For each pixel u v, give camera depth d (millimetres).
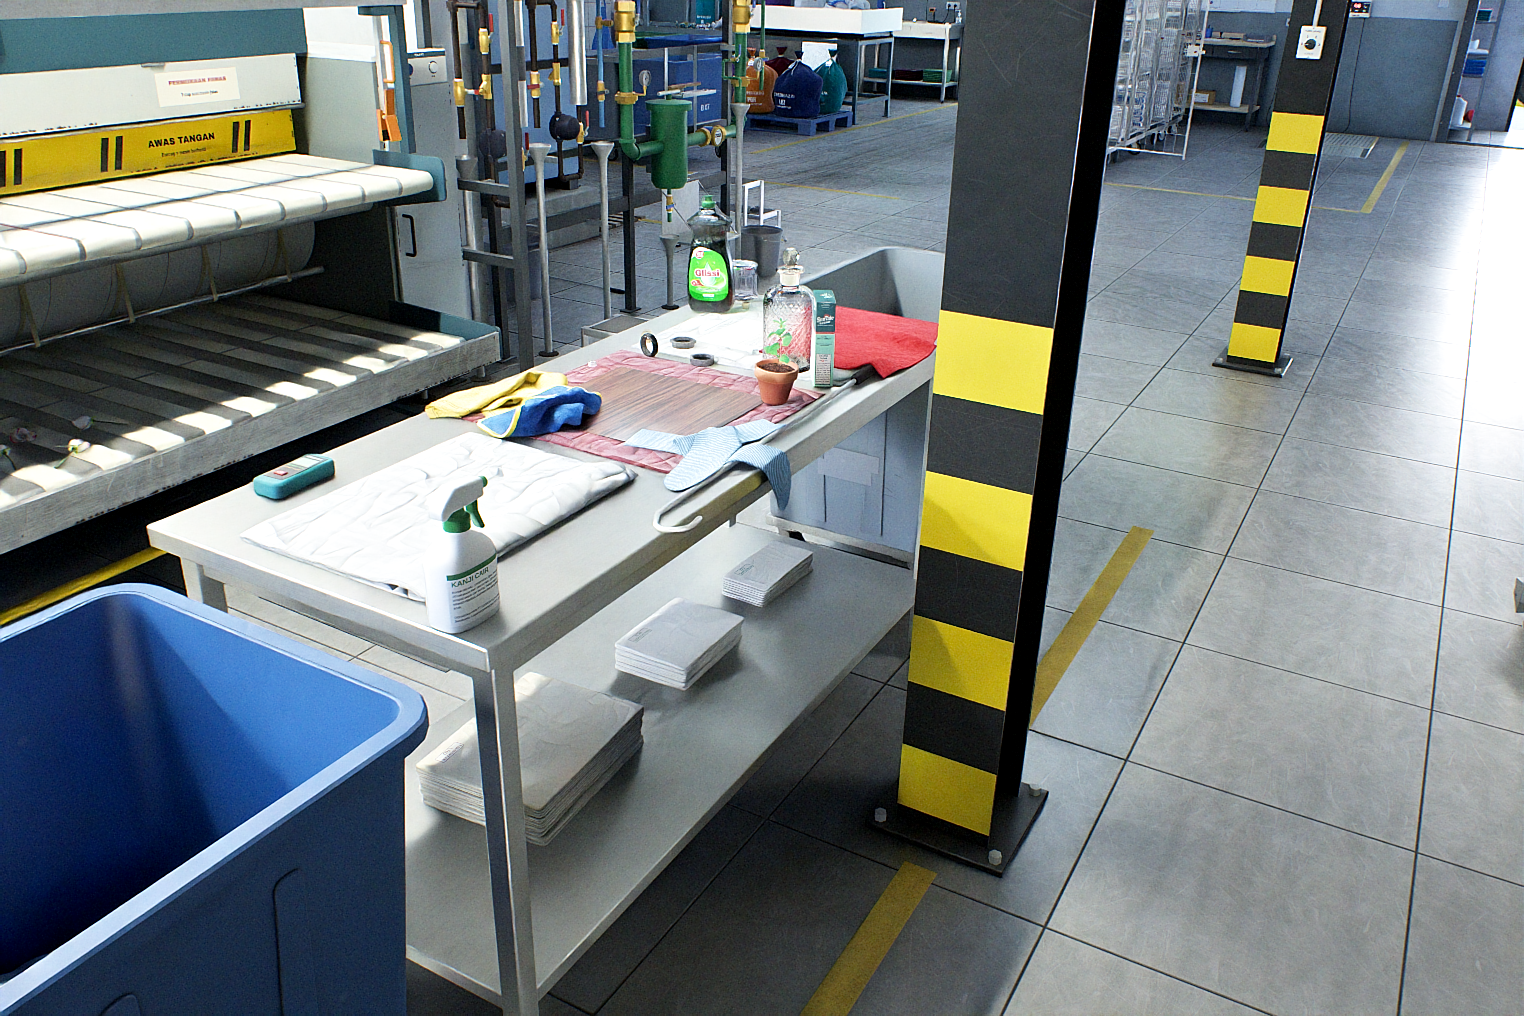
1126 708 2929
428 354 4065
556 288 6374
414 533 1760
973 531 2191
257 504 1858
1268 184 5092
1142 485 4176
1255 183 9979
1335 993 2128
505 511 1819
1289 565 3646
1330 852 2468
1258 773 2705
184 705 1742
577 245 7298
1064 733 2829
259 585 1688
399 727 1439
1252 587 3512
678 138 5681
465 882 2022
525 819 2091
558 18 6859
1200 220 8483
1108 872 2401
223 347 4043
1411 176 10549
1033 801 2573
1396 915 2307
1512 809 2607
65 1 2978
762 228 6806
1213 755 2763
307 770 1635
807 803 2575
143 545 3585
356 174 3956
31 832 1672
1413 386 5237
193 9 3278
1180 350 5633
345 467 1996
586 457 2059
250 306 4509
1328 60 4823
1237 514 3975
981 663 2282
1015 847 2439
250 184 3756
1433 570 3639
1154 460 4386
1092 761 2733
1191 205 8998
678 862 2398
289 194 3622
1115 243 7722
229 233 3806
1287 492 4150
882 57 15422
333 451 2057
